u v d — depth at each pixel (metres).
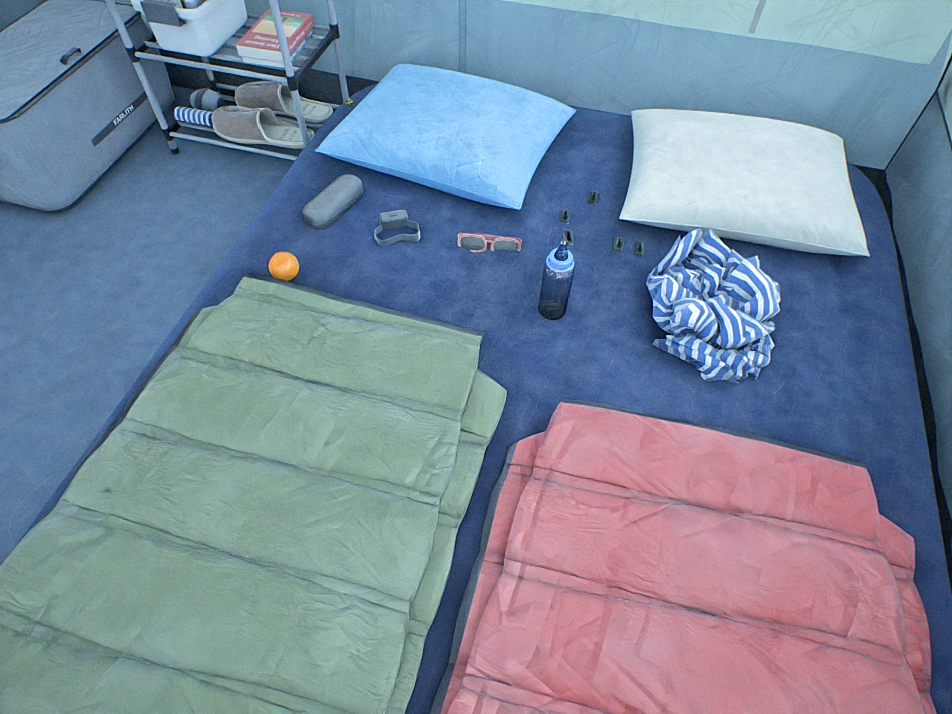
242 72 1.538
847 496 0.961
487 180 1.348
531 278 1.289
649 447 1.002
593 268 1.312
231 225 1.650
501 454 1.047
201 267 1.560
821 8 1.370
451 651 0.851
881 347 1.189
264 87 1.786
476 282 1.276
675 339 1.128
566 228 1.370
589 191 1.444
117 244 1.604
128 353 1.403
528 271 1.304
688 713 0.789
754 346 1.143
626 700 0.794
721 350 1.131
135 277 1.538
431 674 0.852
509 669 0.811
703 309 1.092
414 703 0.832
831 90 1.494
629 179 1.472
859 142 1.575
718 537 0.921
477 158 1.352
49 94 1.532
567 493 0.958
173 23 1.481
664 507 0.950
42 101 1.518
